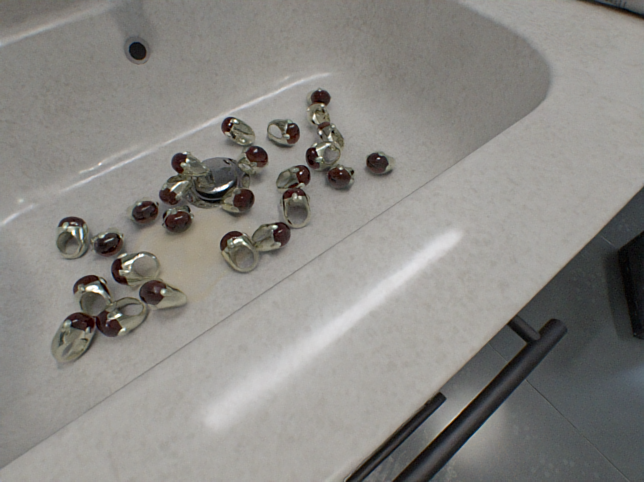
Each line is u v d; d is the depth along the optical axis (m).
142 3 0.297
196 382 0.135
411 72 0.354
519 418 0.914
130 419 0.128
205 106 0.370
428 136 0.357
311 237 0.305
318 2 0.375
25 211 0.310
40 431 0.209
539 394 0.945
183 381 0.135
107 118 0.325
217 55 0.355
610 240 1.204
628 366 0.984
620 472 0.850
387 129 0.373
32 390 0.231
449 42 0.316
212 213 0.319
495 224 0.175
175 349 0.252
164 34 0.319
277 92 0.399
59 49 0.280
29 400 0.226
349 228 0.308
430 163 0.346
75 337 0.236
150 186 0.333
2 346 0.242
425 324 0.148
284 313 0.150
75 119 0.311
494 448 0.878
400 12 0.340
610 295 1.097
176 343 0.255
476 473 0.850
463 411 0.199
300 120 0.383
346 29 0.386
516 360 0.212
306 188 0.335
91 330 0.244
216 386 0.135
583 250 1.182
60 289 0.278
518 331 0.224
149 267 0.288
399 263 0.163
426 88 0.348
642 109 0.223
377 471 0.851
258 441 0.125
